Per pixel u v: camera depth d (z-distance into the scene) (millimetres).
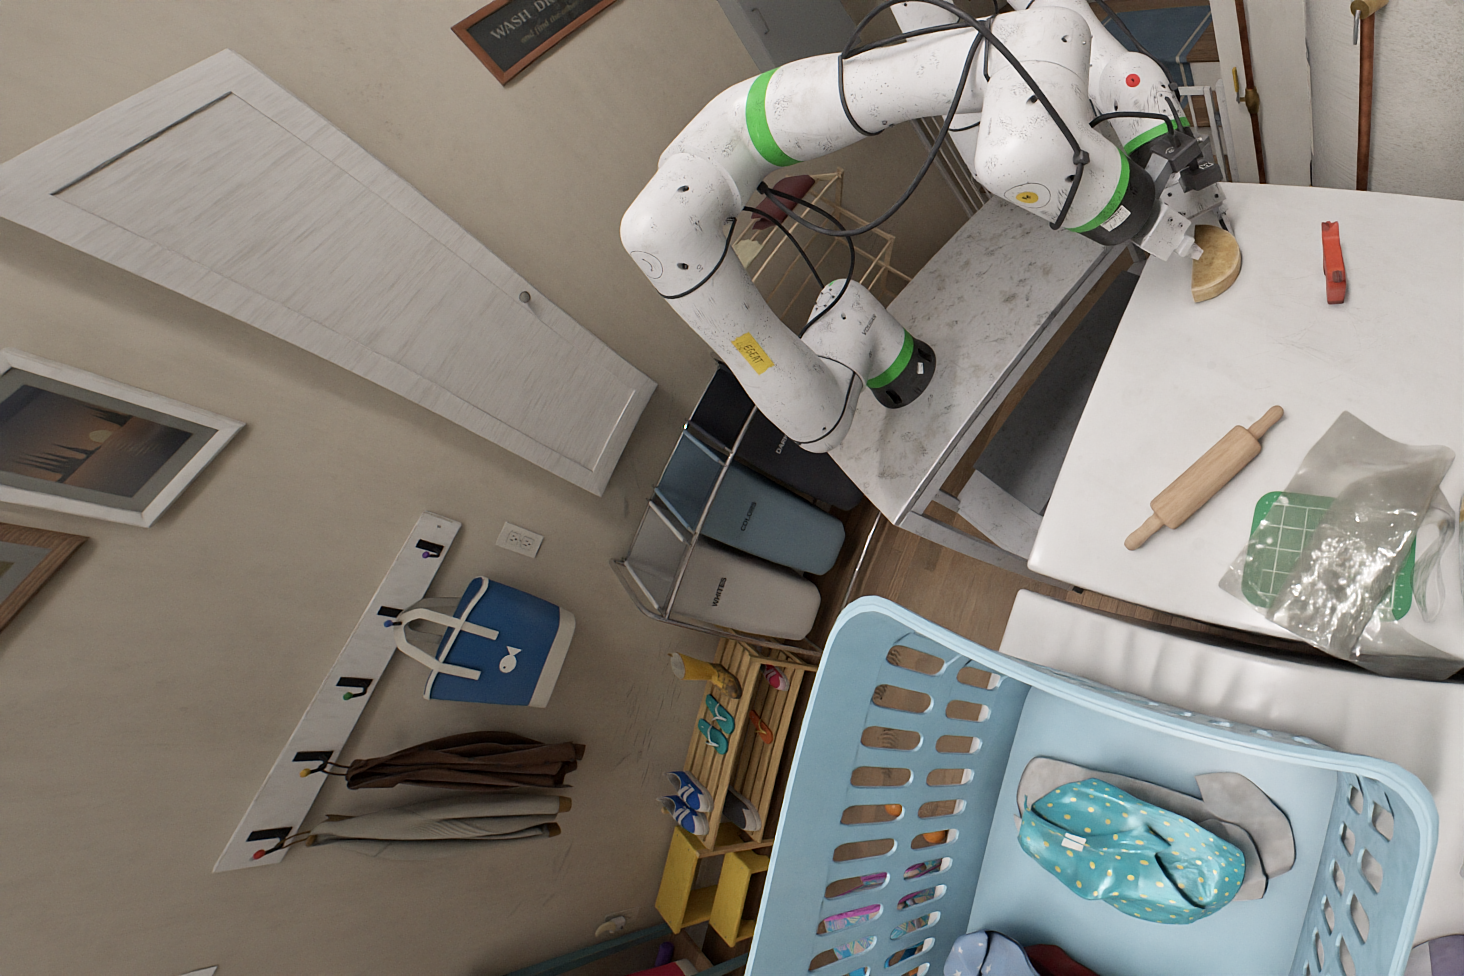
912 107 457
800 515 1177
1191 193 742
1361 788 297
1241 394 651
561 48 489
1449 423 598
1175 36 2254
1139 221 546
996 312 980
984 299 1005
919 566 1467
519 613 384
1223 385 661
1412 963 237
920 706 1184
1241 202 861
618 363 756
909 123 1850
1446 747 392
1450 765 380
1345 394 636
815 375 583
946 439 819
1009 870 325
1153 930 291
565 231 612
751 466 1271
